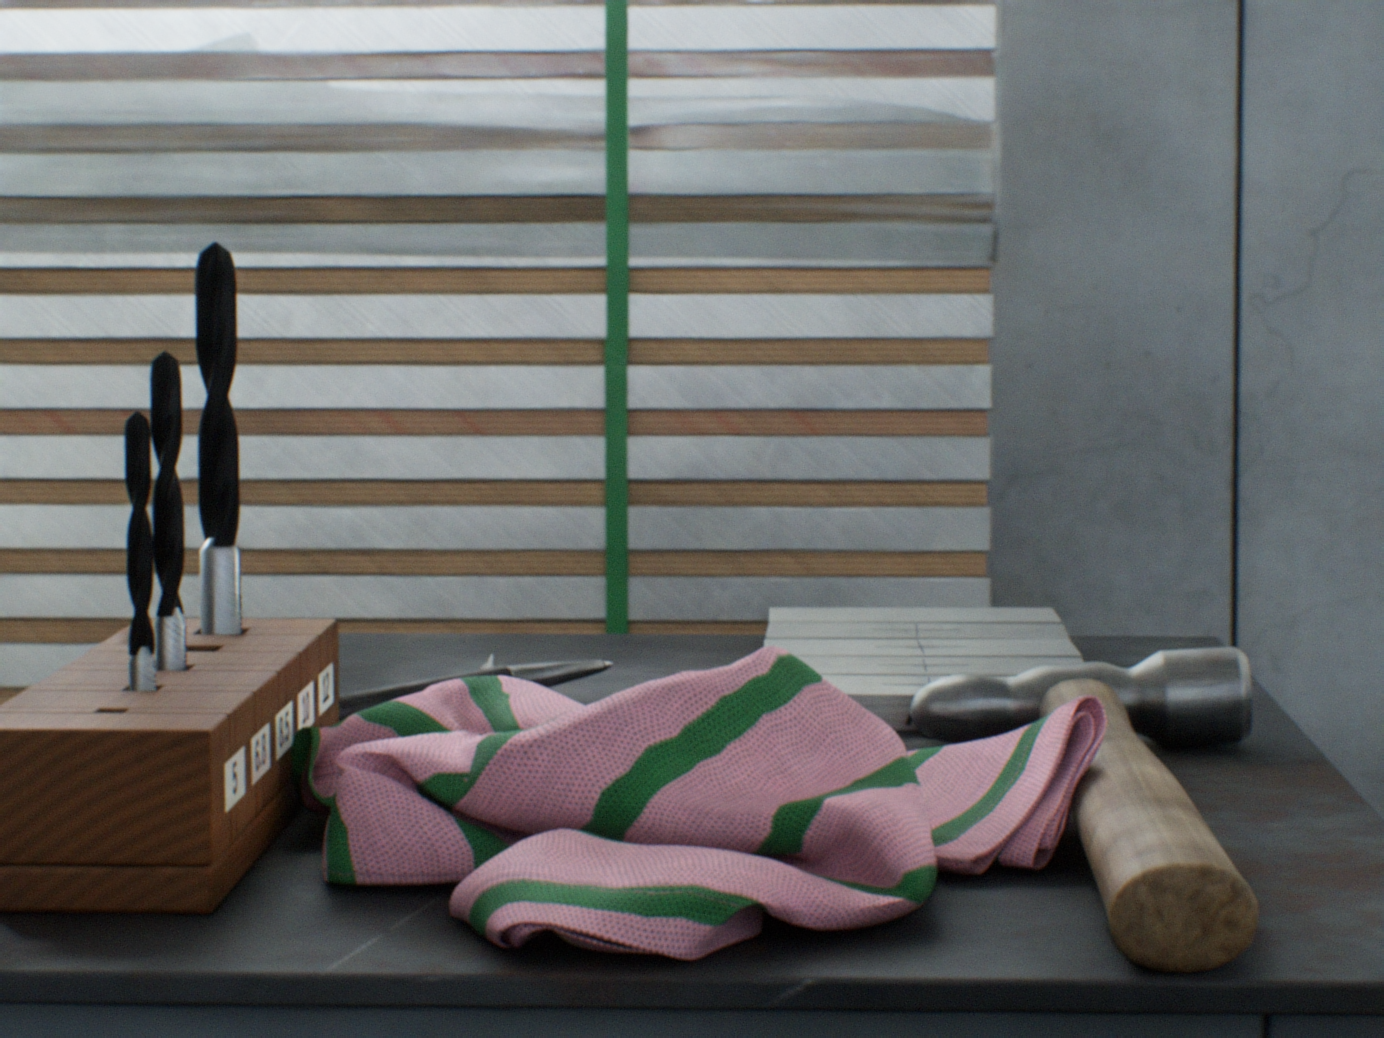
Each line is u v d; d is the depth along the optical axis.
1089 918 0.750
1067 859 0.817
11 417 2.294
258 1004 0.700
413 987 0.697
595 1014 0.714
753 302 2.258
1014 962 0.707
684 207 2.257
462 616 2.290
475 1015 0.715
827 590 2.275
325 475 2.284
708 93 2.244
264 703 0.822
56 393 2.287
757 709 0.779
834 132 2.247
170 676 0.833
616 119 2.248
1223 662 0.973
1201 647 1.201
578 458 2.274
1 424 2.295
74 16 2.258
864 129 2.246
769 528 2.273
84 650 2.305
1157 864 0.696
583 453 2.274
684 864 0.719
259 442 2.284
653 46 2.242
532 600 2.286
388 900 0.771
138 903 0.755
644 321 2.262
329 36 2.252
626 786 0.754
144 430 0.808
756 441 2.267
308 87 2.256
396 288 2.272
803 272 2.258
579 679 1.124
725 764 0.771
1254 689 1.098
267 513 2.289
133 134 2.269
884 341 2.259
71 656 2.306
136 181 2.268
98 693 0.805
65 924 0.746
